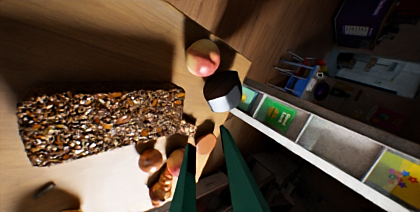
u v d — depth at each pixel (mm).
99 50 248
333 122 652
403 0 3709
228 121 2374
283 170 3570
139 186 436
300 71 2646
